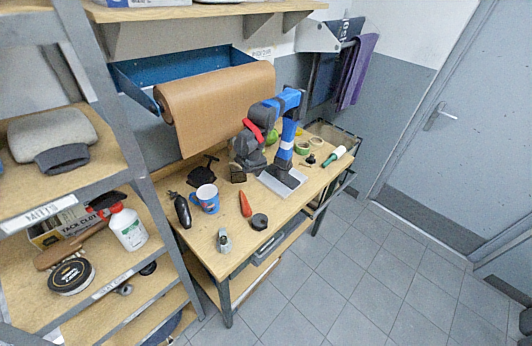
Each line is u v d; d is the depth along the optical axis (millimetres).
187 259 1467
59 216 774
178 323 1260
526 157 1401
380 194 2237
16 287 641
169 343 1186
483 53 1323
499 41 1261
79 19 343
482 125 1471
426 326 1528
